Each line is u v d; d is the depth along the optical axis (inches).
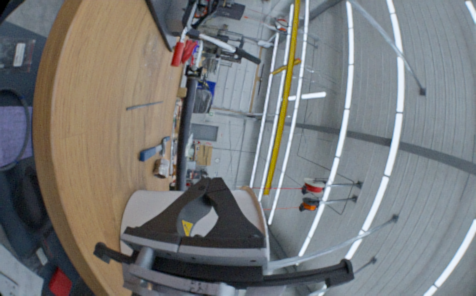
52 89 2.05
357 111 128.11
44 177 2.44
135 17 5.29
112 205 7.08
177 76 22.47
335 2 128.77
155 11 6.57
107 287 4.32
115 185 7.62
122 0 3.41
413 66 63.52
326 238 146.97
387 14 68.88
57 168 2.76
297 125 209.13
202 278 2.39
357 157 127.23
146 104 11.53
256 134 374.12
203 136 345.20
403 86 67.95
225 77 318.82
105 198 6.32
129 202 9.43
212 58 161.62
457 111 33.61
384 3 65.55
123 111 7.84
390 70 86.28
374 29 90.78
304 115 216.61
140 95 10.06
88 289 21.07
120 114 7.52
